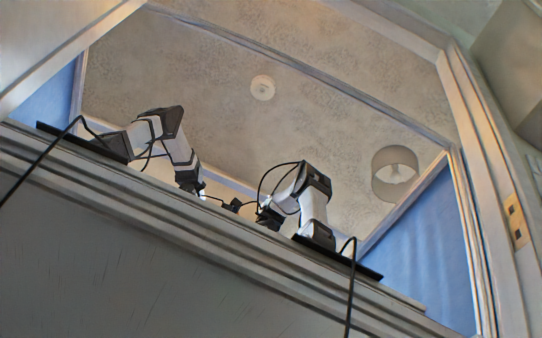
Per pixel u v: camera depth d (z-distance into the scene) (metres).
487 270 0.887
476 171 0.949
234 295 0.862
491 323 0.781
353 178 2.390
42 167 0.755
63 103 1.578
